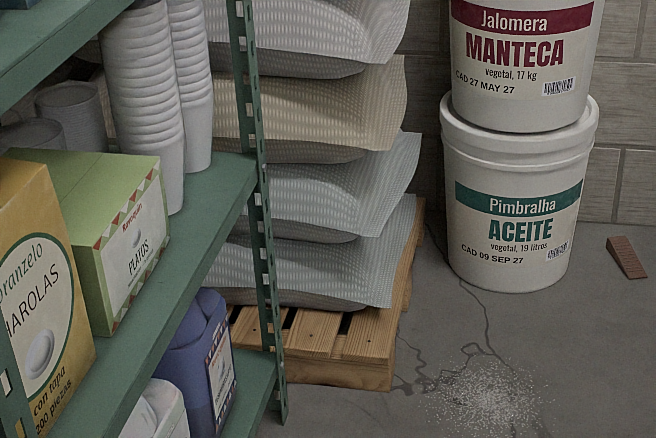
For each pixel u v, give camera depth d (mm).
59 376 894
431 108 2043
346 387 1674
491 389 1657
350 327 1687
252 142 1533
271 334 1541
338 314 1722
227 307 1755
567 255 1910
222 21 1448
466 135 1730
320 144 1519
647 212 2068
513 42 1600
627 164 2016
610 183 2049
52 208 861
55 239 868
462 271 1932
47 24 743
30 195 821
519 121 1686
